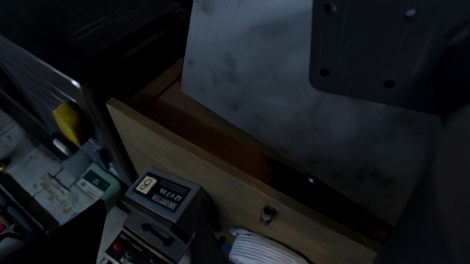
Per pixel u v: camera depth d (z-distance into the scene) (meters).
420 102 0.117
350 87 0.135
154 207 0.380
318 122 0.180
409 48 0.102
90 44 0.388
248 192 0.320
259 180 0.314
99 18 0.447
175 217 0.353
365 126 0.159
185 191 0.388
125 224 0.553
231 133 0.393
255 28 0.151
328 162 0.206
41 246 0.093
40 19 0.425
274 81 0.174
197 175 0.370
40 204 0.752
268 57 0.162
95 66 0.345
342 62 0.127
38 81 0.457
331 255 0.342
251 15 0.145
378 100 0.131
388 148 0.161
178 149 0.336
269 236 0.413
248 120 0.222
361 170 0.191
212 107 0.235
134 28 0.435
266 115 0.205
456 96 0.073
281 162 0.372
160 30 0.468
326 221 0.289
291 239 0.371
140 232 0.554
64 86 0.359
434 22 0.089
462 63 0.076
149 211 0.376
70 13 0.450
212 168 0.323
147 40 0.440
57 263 0.097
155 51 0.466
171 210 0.365
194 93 0.234
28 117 0.948
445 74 0.086
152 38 0.446
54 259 0.095
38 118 0.857
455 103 0.072
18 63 0.442
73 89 0.344
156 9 0.494
